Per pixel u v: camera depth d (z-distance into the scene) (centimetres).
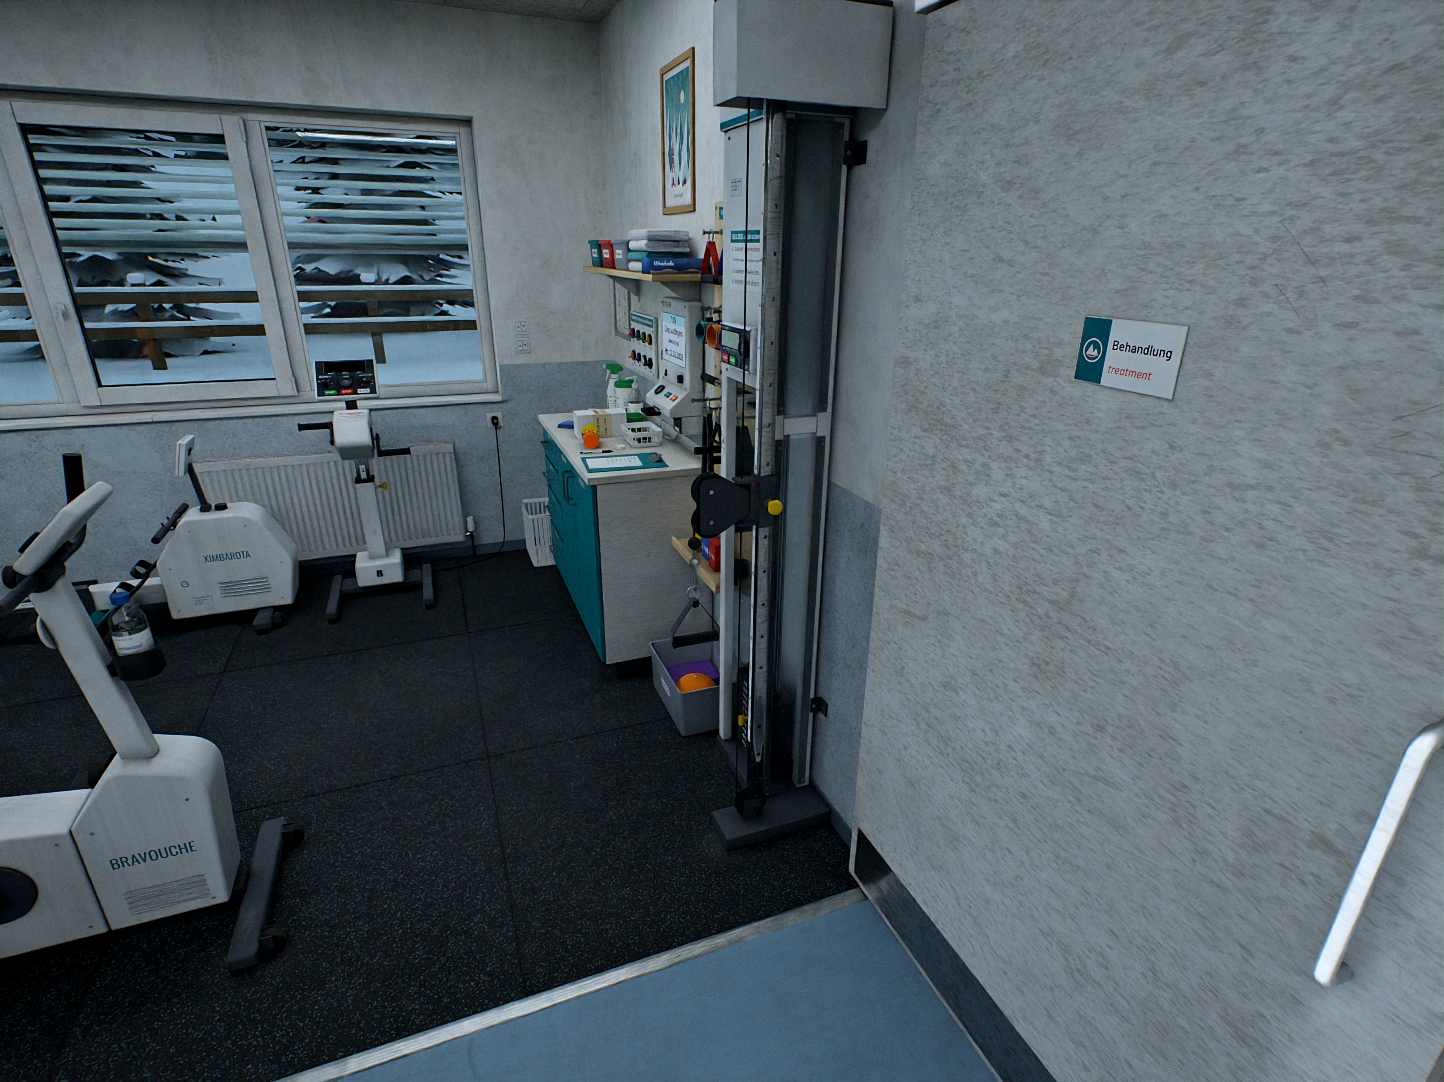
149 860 184.8
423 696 304.2
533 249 398.4
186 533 335.9
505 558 439.2
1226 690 103.1
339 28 337.0
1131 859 122.2
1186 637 107.8
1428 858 83.5
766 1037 174.3
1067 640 129.0
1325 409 87.3
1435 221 75.8
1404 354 79.6
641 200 344.8
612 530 293.6
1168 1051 120.3
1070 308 119.4
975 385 142.3
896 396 166.7
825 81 157.7
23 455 348.2
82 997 181.7
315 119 355.4
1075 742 130.3
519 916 205.0
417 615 370.5
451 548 437.4
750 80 152.1
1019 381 131.6
